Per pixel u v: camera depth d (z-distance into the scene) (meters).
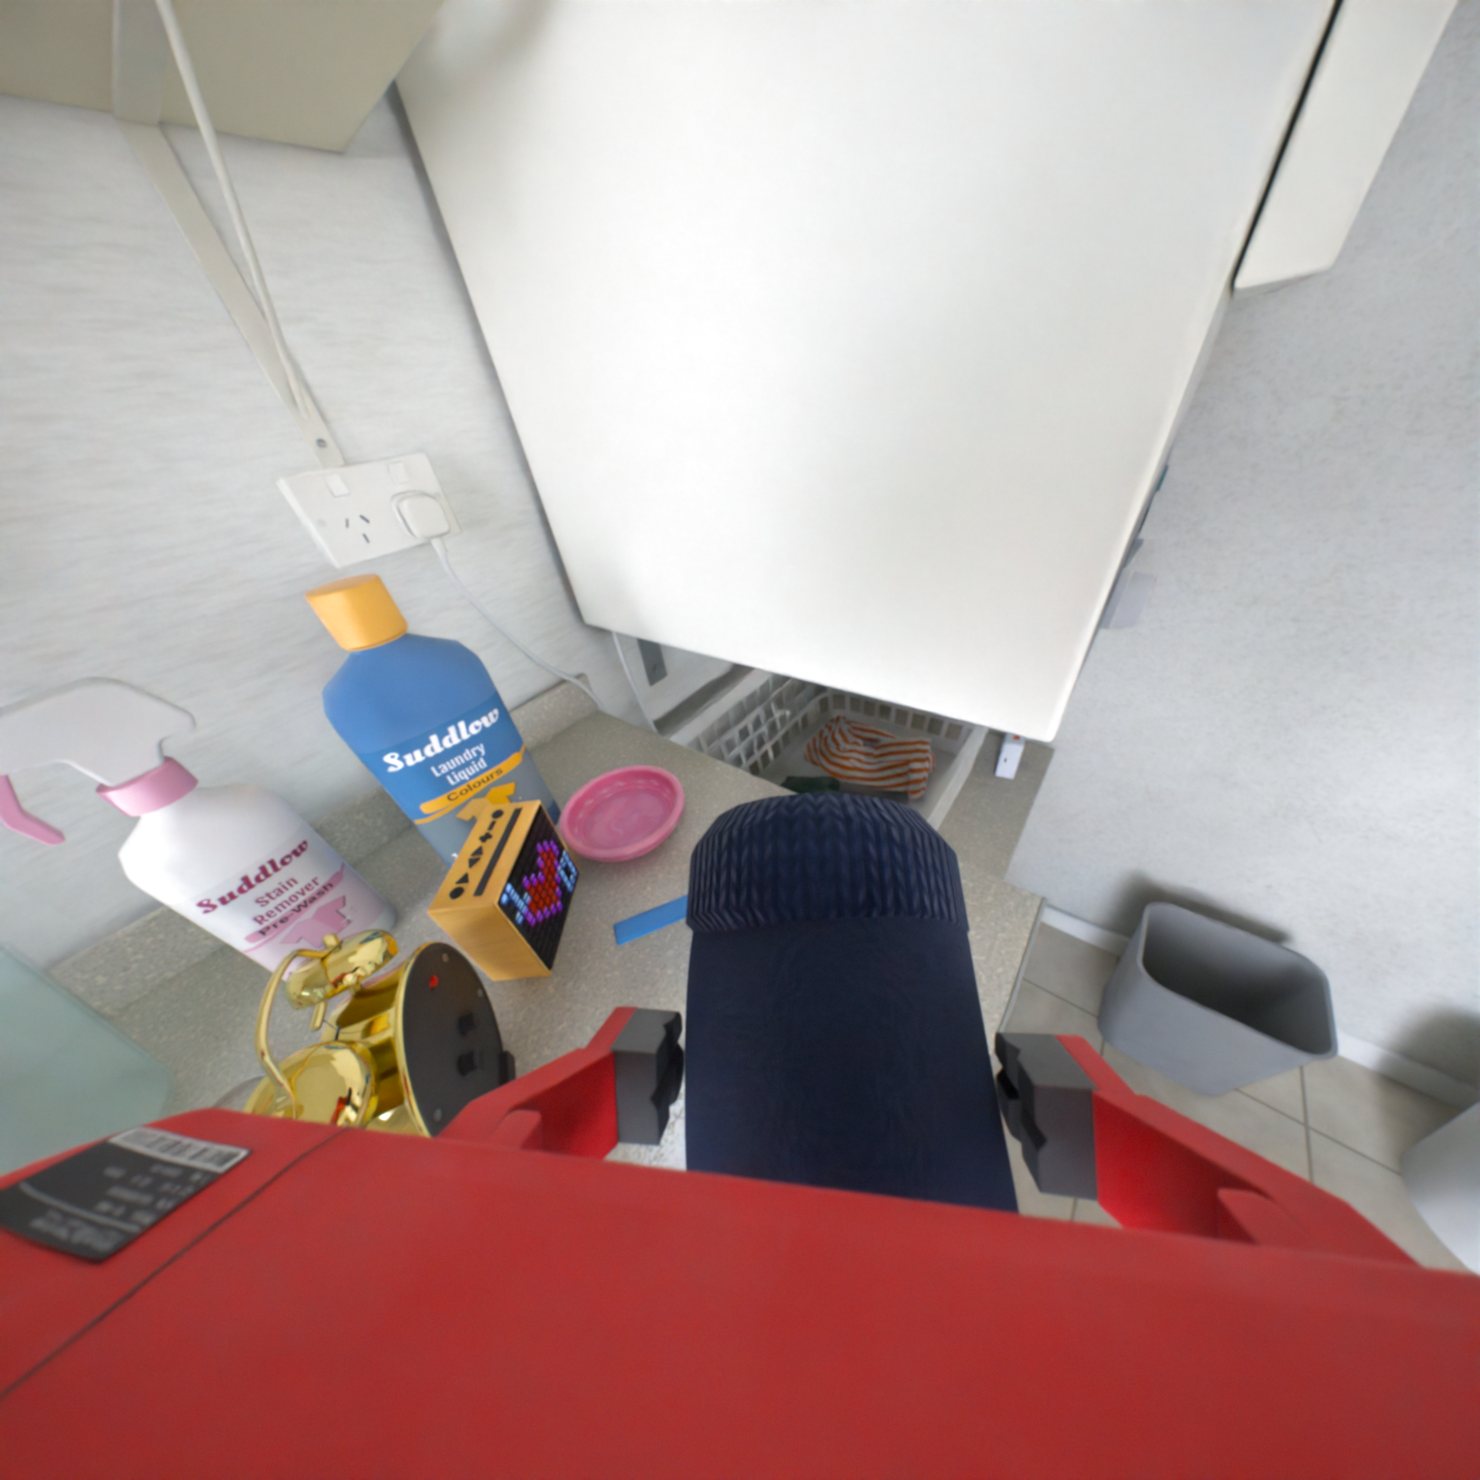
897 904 0.091
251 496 0.368
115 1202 0.051
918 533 0.289
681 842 0.444
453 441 0.459
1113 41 0.161
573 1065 0.083
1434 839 0.685
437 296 0.417
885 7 0.187
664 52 0.238
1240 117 0.154
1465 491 0.517
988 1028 0.287
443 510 0.421
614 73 0.257
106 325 0.298
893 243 0.224
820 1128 0.073
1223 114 0.156
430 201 0.395
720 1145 0.079
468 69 0.306
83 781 0.346
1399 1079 0.888
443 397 0.442
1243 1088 0.913
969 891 0.362
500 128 0.314
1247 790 0.797
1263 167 0.157
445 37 0.304
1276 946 0.838
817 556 0.342
